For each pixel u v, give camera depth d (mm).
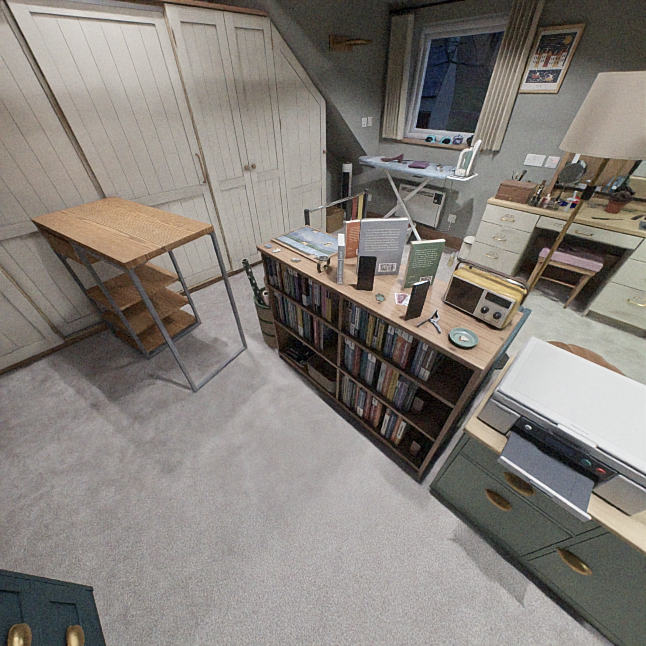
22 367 2046
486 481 1076
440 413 1278
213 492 1401
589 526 839
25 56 1452
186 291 2149
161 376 1965
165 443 1596
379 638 1026
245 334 2282
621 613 909
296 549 1225
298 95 2524
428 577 1150
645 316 2090
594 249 2350
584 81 2087
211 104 2086
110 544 1248
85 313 2192
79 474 1475
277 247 1450
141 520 1315
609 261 2423
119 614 1082
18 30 1398
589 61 2028
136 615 1079
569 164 2242
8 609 776
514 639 1020
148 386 1901
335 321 1368
